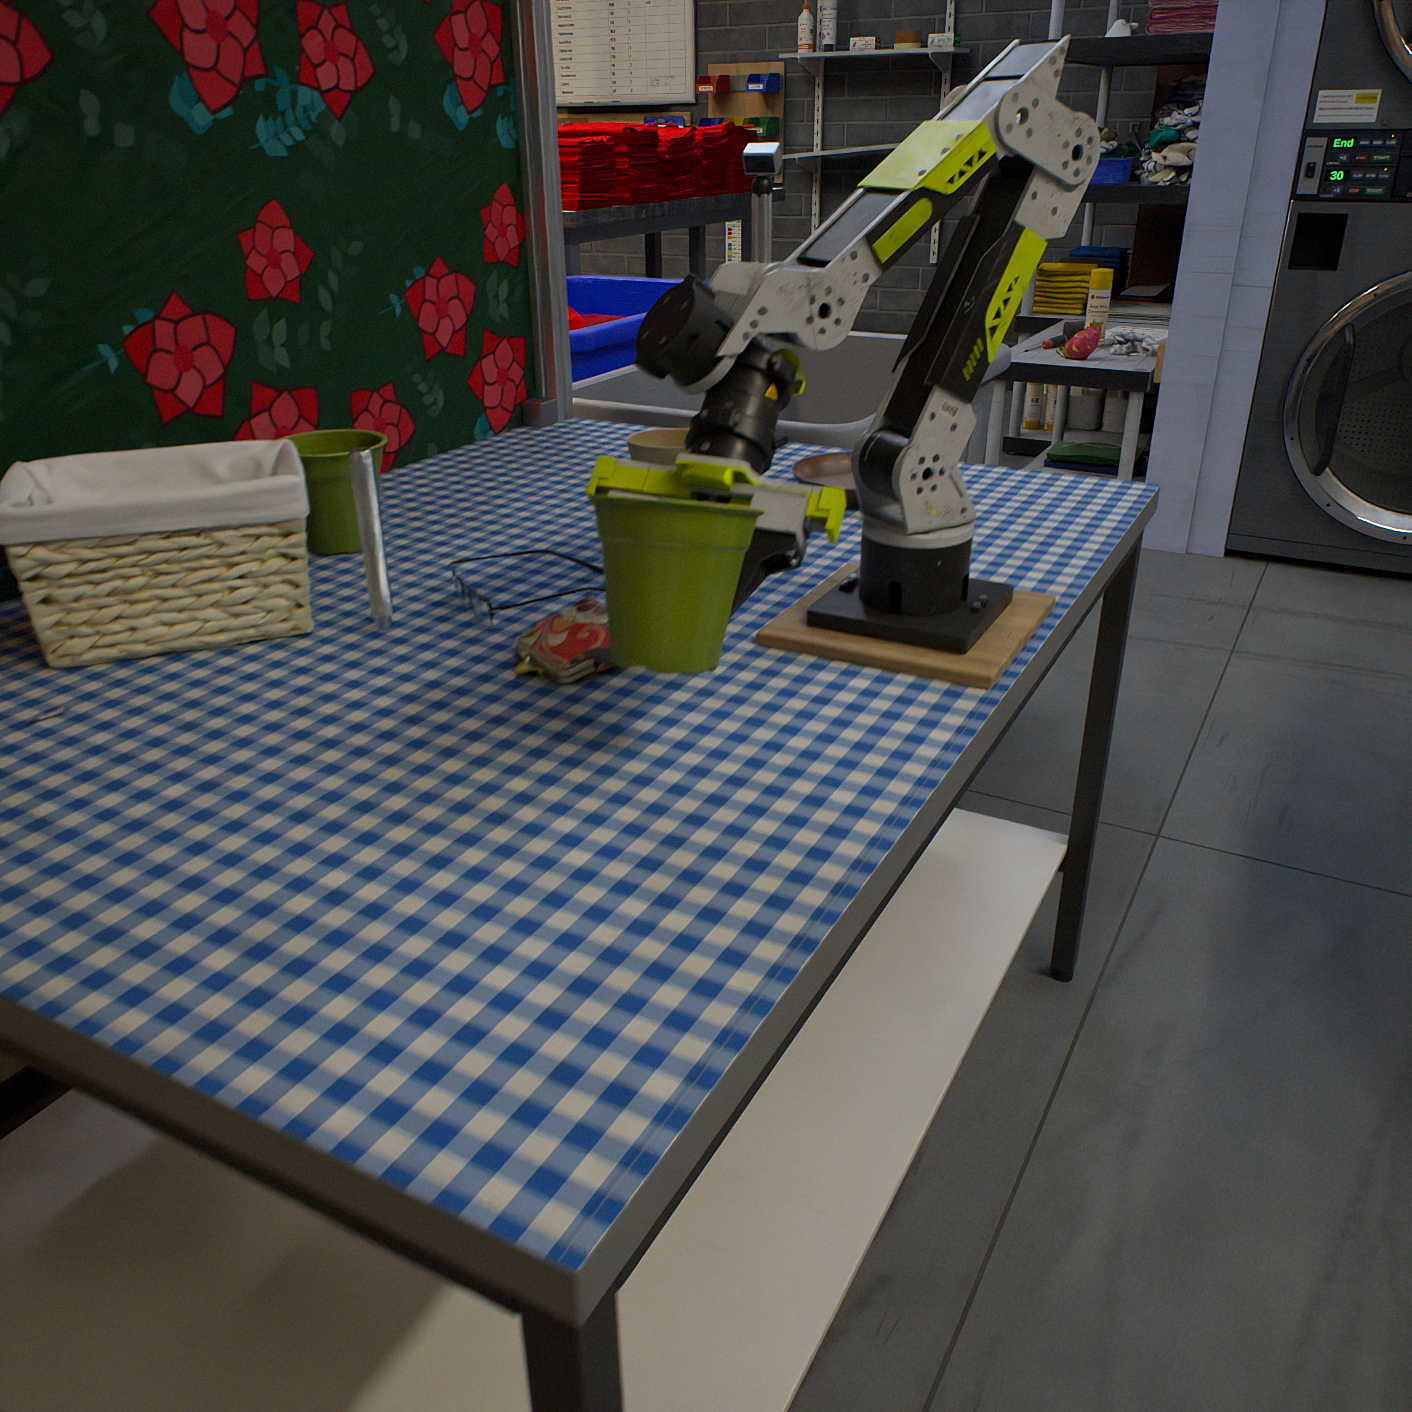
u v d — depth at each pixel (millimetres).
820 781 817
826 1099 1249
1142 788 2277
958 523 1005
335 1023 601
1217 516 3427
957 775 853
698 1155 559
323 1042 589
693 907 687
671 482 873
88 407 1181
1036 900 1563
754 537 834
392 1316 1026
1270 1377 1210
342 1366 985
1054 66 883
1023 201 917
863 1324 1269
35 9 1061
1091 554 1236
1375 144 2902
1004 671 976
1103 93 4669
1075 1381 1209
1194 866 2038
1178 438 3386
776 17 5487
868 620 1006
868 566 1023
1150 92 4893
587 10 5891
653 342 845
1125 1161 1463
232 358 1318
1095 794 1625
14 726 906
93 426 1190
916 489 968
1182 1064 1612
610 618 798
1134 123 4946
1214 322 3228
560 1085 561
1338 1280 1310
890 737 874
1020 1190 1425
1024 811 2206
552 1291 482
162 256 1218
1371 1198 1409
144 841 757
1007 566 1206
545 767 839
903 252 879
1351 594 3188
